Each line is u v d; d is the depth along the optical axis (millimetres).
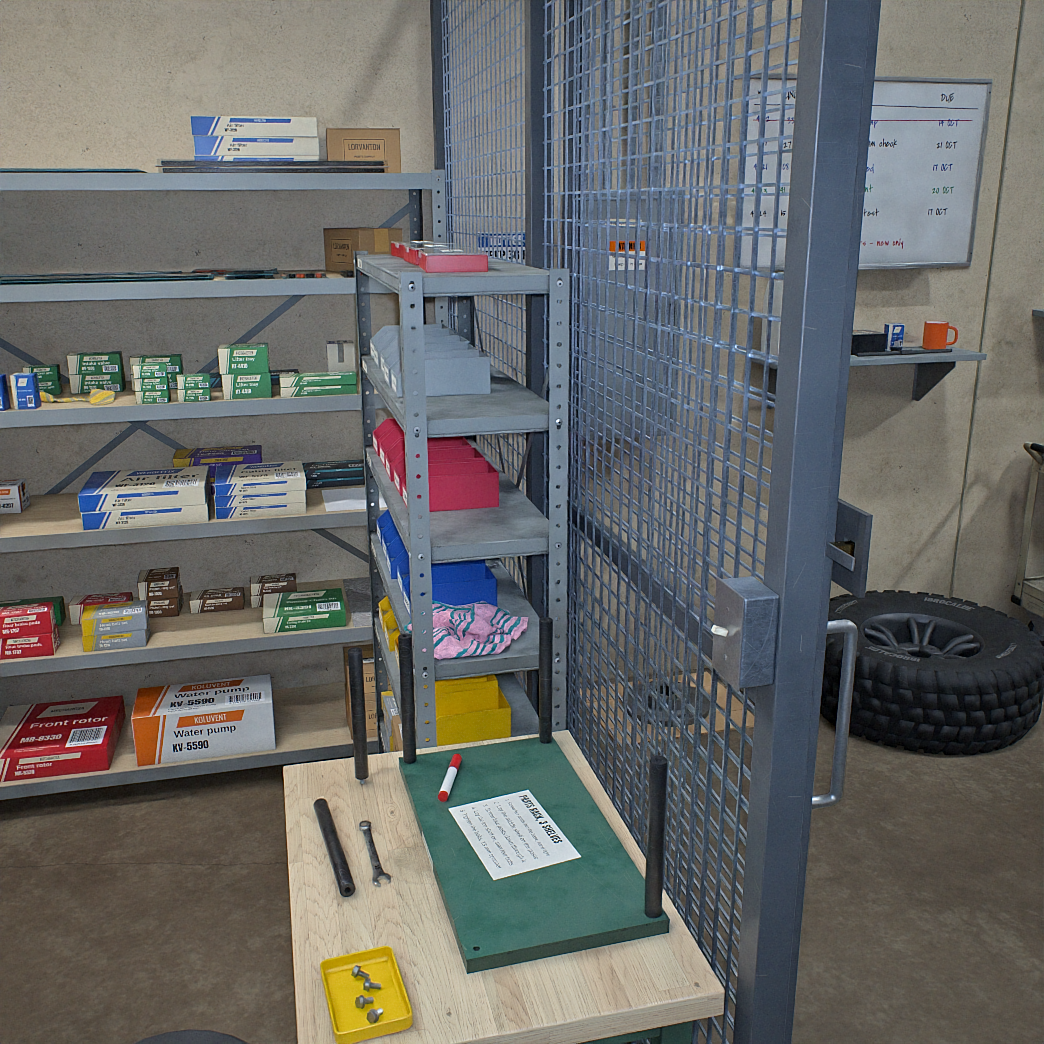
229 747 3111
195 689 3188
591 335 1884
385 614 2741
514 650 2053
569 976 1409
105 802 3093
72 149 2966
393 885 1600
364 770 1863
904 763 3280
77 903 2645
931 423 3903
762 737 1263
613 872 1589
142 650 2941
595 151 3322
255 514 2940
